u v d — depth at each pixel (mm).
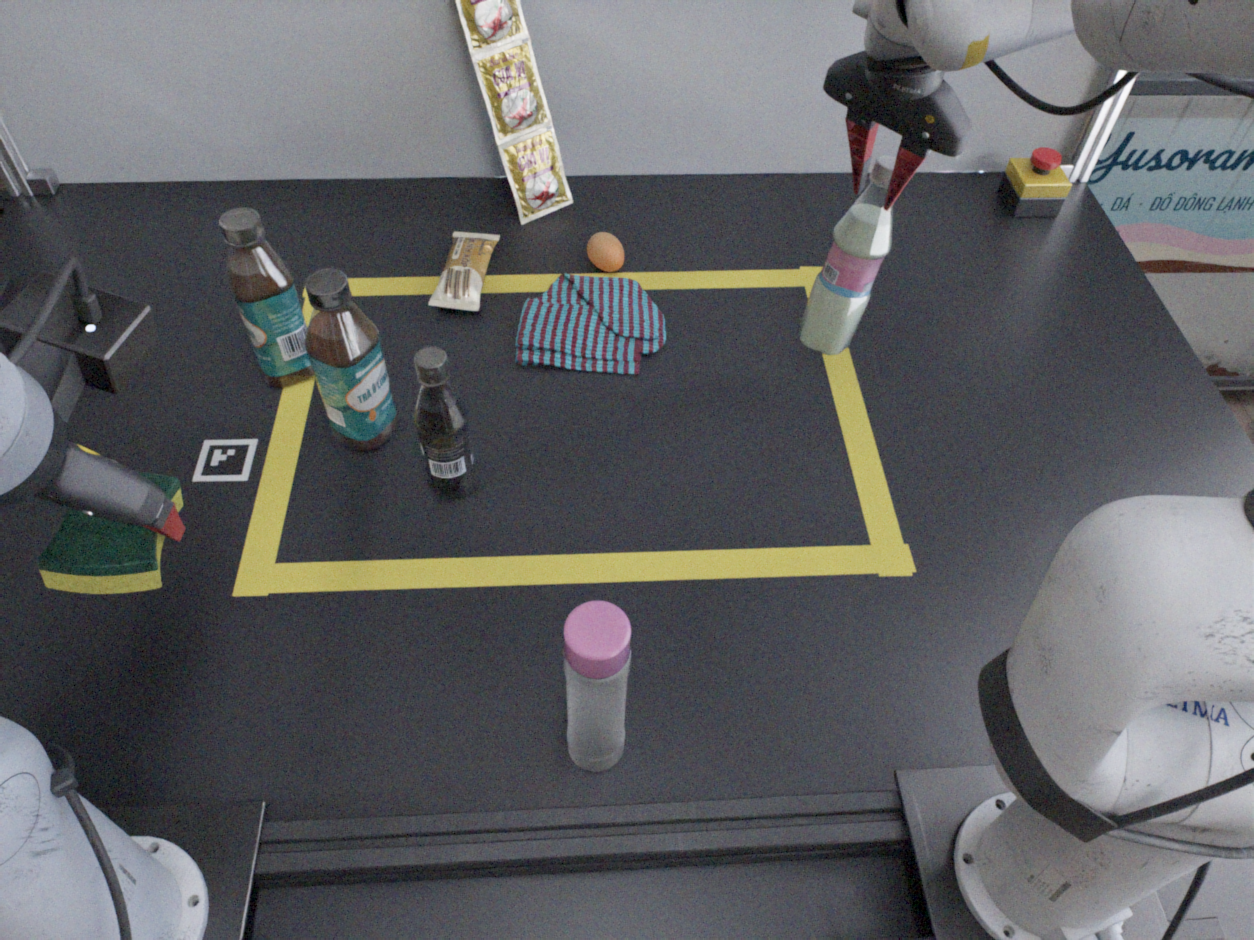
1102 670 421
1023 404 1098
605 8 1179
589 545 956
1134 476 1033
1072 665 440
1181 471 1039
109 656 863
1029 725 480
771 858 757
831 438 1056
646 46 1221
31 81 1205
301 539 951
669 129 1316
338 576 924
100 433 1033
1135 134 1722
